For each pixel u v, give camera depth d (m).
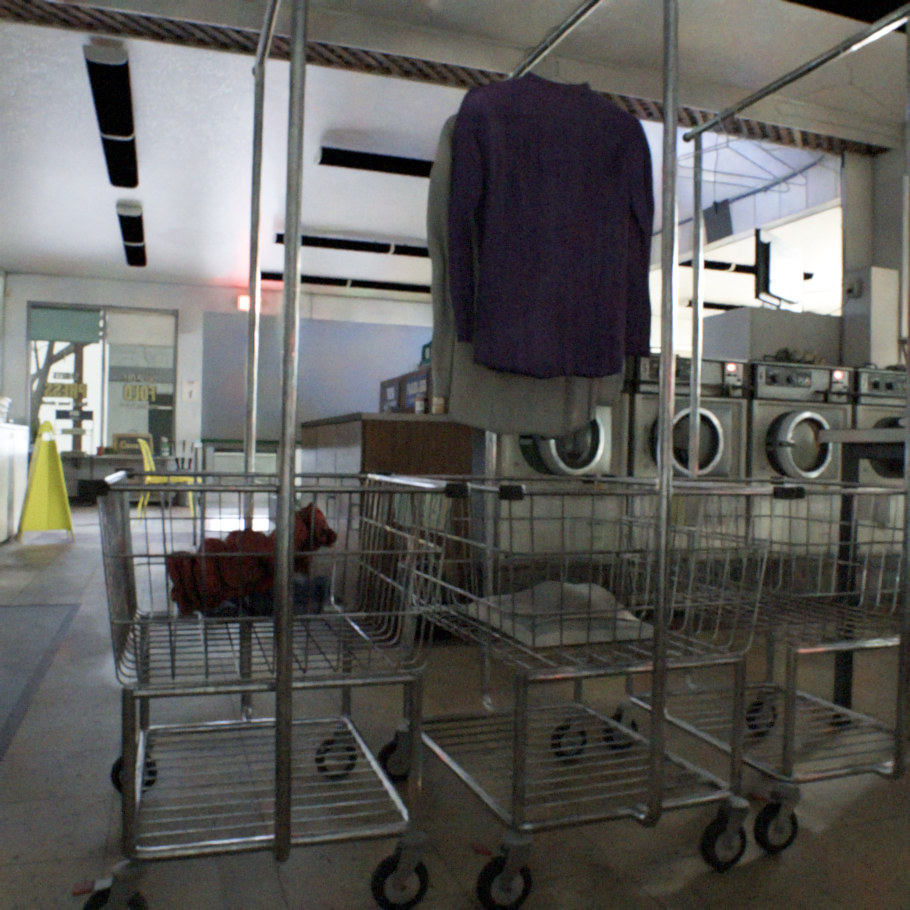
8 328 10.744
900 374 4.723
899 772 1.647
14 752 2.076
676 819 1.791
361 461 3.765
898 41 4.326
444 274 1.845
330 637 3.507
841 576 2.444
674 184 1.418
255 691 1.324
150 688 1.279
